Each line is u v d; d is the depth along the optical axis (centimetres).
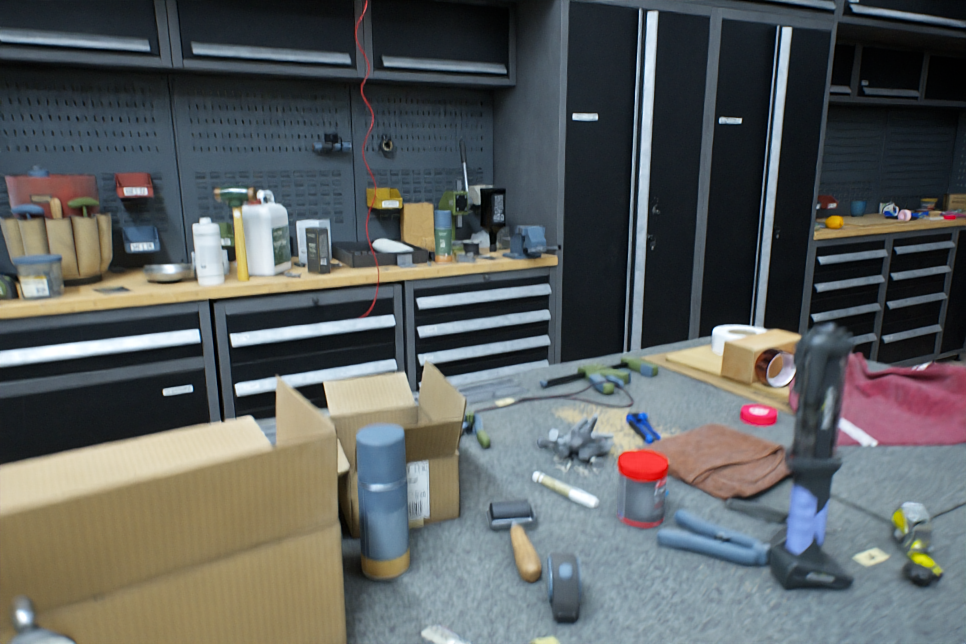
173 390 219.2
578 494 112.9
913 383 153.1
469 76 281.5
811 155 344.6
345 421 121.8
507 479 121.3
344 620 77.3
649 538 102.6
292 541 71.7
